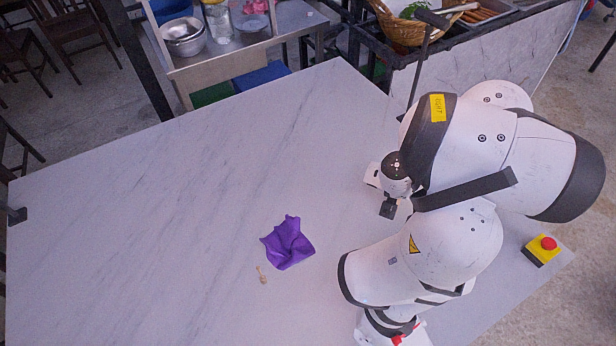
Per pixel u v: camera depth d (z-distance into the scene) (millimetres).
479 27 1533
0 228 2003
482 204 359
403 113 1401
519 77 2159
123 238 1073
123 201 1168
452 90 1824
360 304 594
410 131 364
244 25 1691
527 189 331
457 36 1488
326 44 2396
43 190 1215
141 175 1242
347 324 880
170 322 900
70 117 2658
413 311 654
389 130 1339
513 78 2122
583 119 2400
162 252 1036
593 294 1610
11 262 1032
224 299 936
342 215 1096
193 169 1250
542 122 350
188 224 1098
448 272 380
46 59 2923
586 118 2406
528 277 937
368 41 1520
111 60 3183
